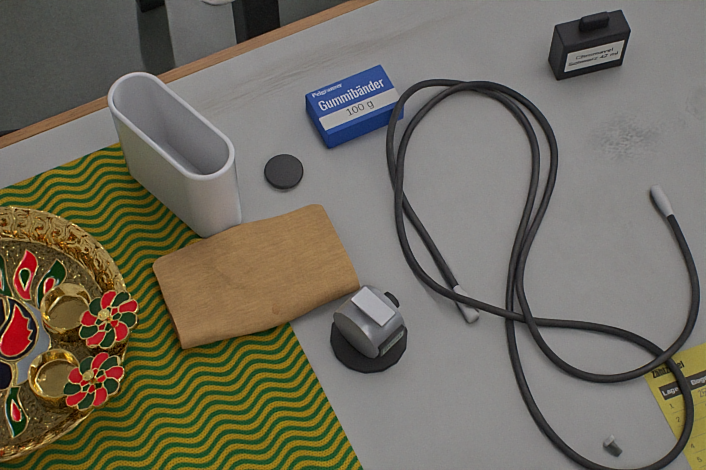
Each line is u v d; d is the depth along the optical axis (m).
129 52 2.134
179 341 1.075
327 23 1.224
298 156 1.158
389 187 1.143
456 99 1.184
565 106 1.180
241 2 1.432
